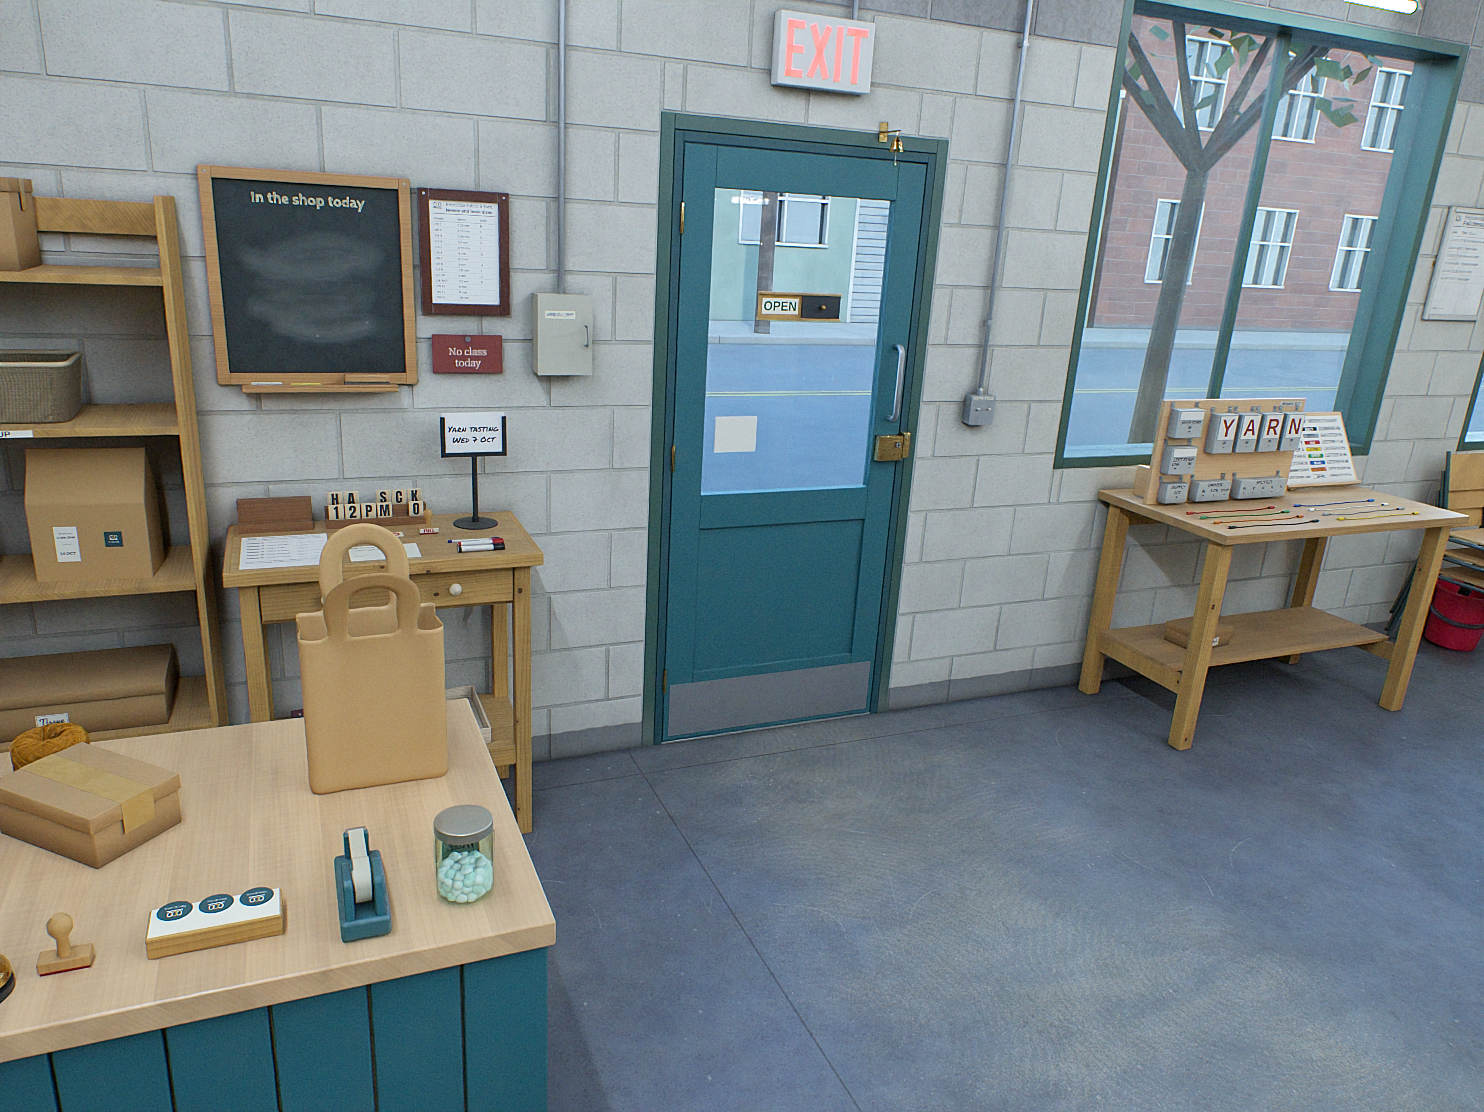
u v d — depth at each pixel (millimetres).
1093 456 4144
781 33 3105
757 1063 2361
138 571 2664
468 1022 1386
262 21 2642
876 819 3370
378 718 1615
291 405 2943
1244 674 4706
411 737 1646
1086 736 4023
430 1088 1395
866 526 3824
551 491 3317
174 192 2681
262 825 1531
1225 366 4395
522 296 3097
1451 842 3435
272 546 2812
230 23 2617
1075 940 2842
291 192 2773
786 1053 2394
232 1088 1281
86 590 2571
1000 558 4118
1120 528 4178
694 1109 2229
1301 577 4757
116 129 2593
